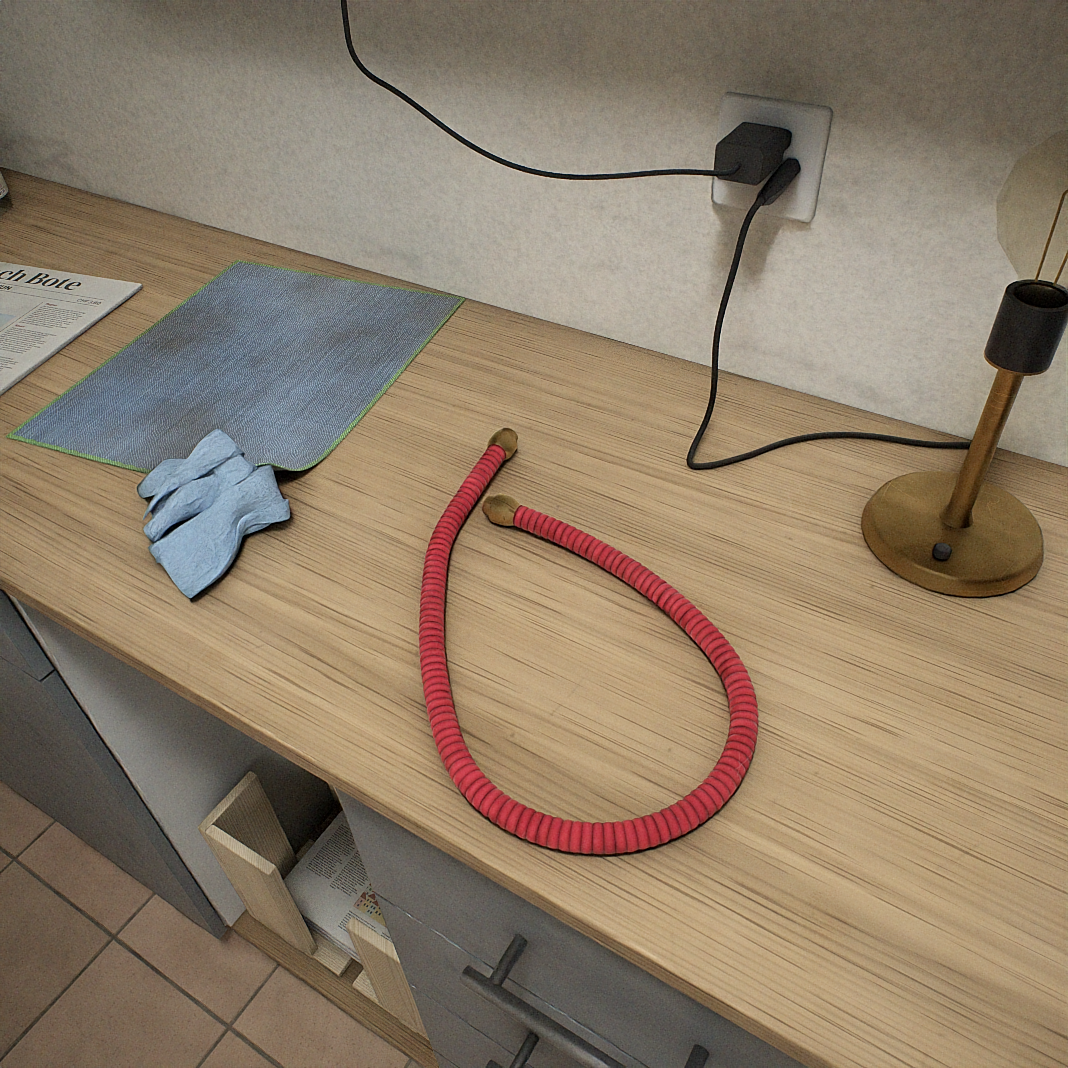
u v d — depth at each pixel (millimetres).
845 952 463
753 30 656
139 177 1146
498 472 754
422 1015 898
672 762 548
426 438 792
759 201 666
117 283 1013
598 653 611
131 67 1030
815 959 462
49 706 942
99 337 941
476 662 610
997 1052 428
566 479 744
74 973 1357
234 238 1097
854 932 471
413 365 877
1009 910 475
